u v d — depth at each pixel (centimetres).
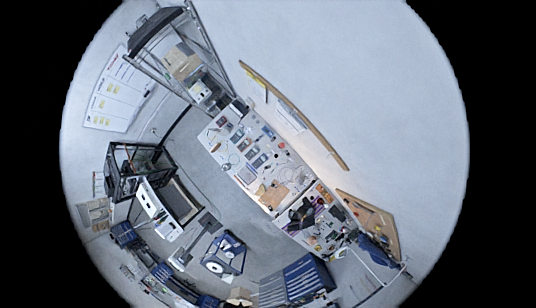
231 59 54.3
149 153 174.2
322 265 161.7
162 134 178.2
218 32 35.7
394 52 6.2
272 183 116.1
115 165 69.0
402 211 22.6
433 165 7.4
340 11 7.4
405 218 21.3
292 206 117.2
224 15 23.1
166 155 185.7
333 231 114.5
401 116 12.3
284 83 39.7
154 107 123.9
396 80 9.2
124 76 51.7
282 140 118.5
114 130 75.1
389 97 12.6
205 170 193.7
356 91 18.9
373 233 66.5
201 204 192.4
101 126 50.8
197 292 184.6
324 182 111.3
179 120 194.7
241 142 115.4
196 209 170.4
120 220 149.6
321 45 16.5
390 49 6.5
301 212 111.9
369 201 47.0
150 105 114.9
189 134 194.9
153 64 76.4
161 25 21.1
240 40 33.2
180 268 79.3
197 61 59.4
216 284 187.0
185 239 190.5
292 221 109.1
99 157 60.1
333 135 40.2
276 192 117.0
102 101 39.0
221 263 116.2
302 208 115.5
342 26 9.8
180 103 166.1
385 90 12.6
